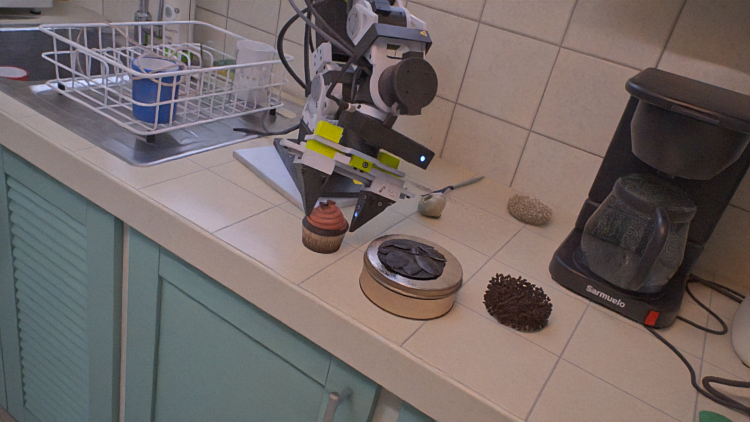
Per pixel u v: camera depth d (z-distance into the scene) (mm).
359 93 768
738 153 690
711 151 677
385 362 650
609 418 609
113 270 943
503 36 1062
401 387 648
